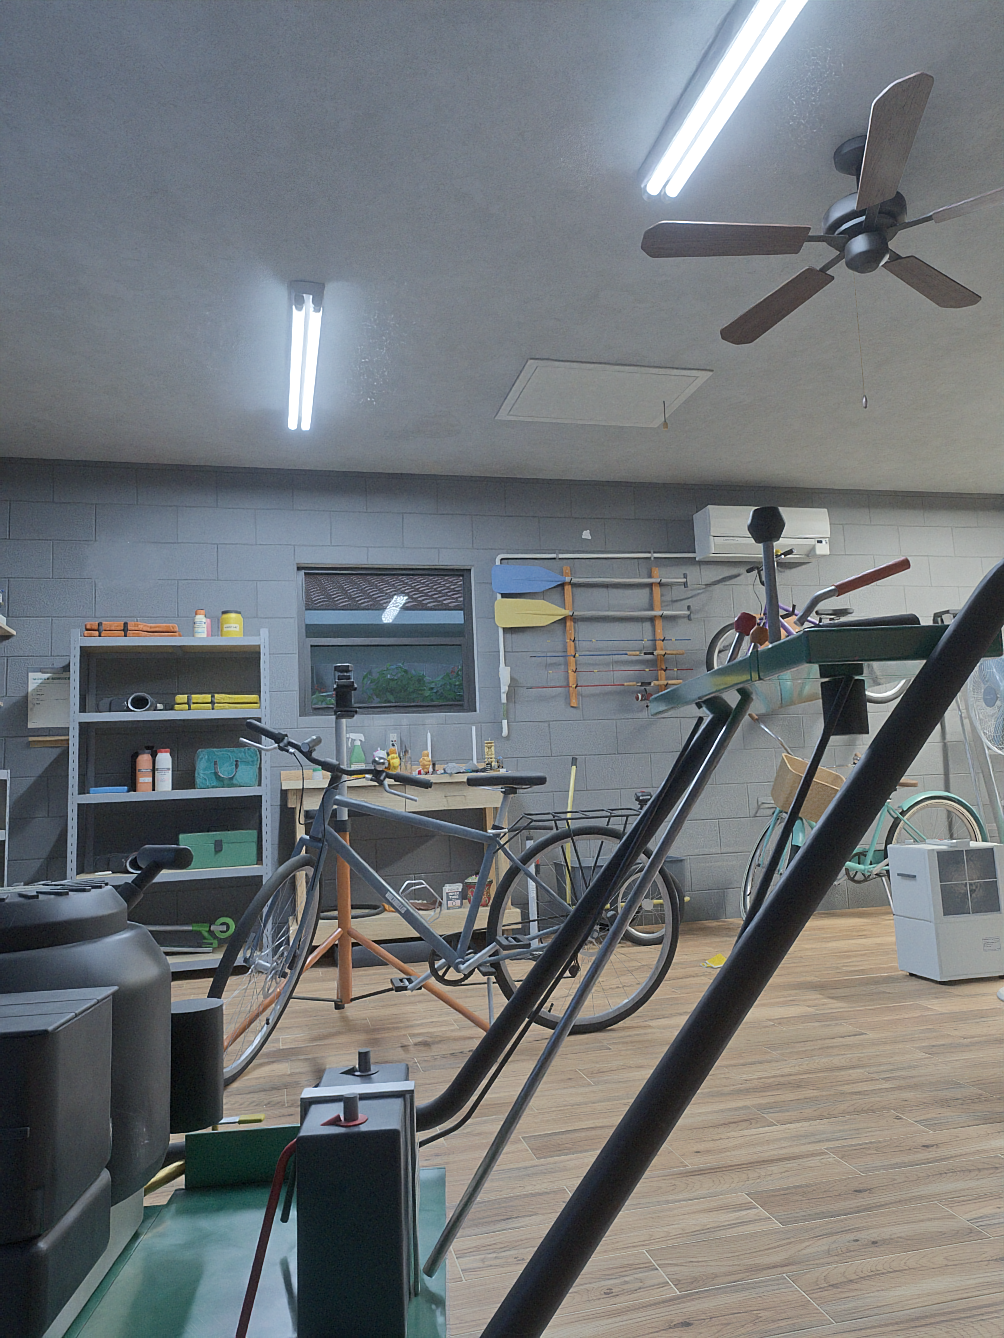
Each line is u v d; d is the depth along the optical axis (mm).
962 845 3780
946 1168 2022
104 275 3314
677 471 5677
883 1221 1798
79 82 2439
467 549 5516
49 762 4833
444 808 4820
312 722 5172
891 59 2484
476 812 5323
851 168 2817
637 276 3465
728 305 3709
